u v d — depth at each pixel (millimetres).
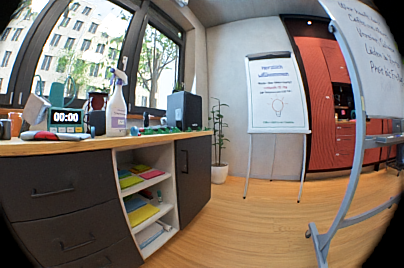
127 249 288
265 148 1668
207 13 1673
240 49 1814
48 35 234
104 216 262
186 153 657
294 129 1018
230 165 1934
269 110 1187
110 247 230
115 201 315
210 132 1027
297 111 1019
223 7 1486
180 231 742
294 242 415
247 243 562
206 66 2101
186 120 862
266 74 1243
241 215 910
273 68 1201
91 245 171
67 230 126
